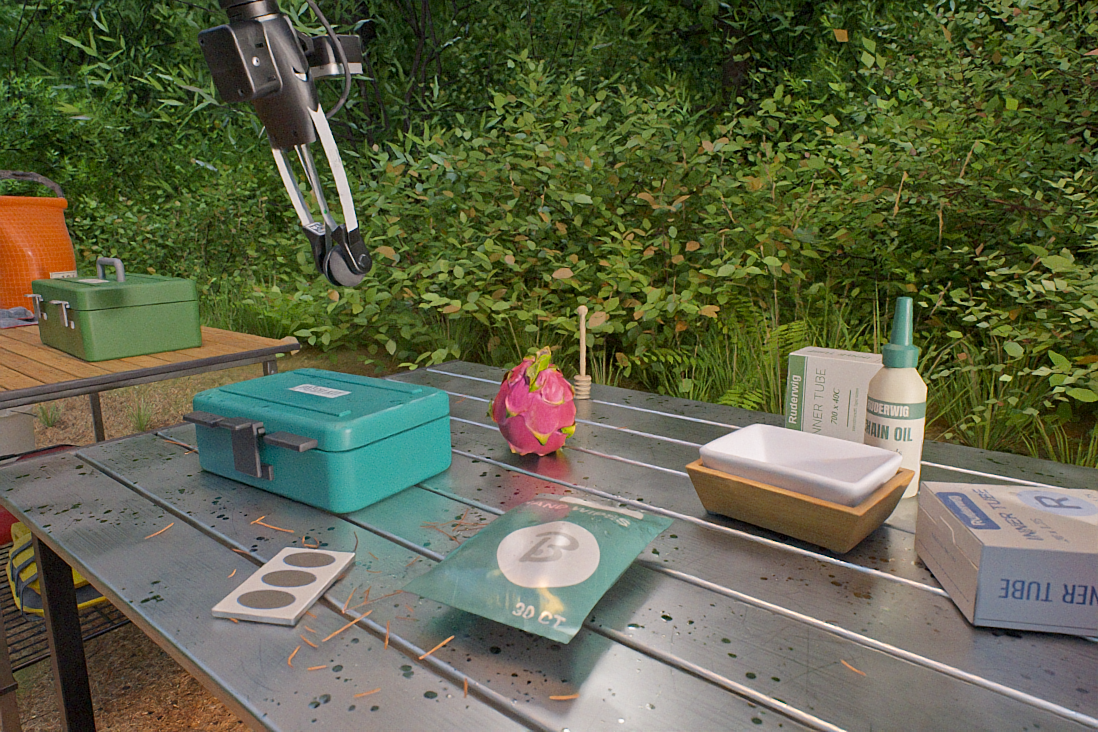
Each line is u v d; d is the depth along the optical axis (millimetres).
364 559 444
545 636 324
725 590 401
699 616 374
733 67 5605
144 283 1256
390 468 537
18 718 1106
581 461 615
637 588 403
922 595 390
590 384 895
